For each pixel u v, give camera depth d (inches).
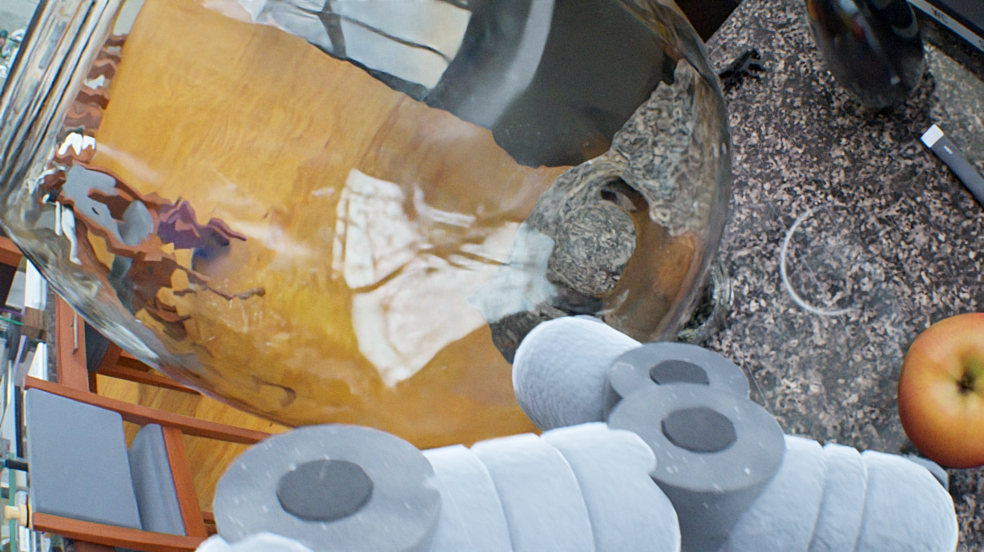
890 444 12.07
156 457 61.98
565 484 2.72
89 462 53.66
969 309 11.58
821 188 14.37
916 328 12.28
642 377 4.51
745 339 14.78
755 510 2.76
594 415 4.64
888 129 13.52
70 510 48.11
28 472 52.95
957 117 12.43
